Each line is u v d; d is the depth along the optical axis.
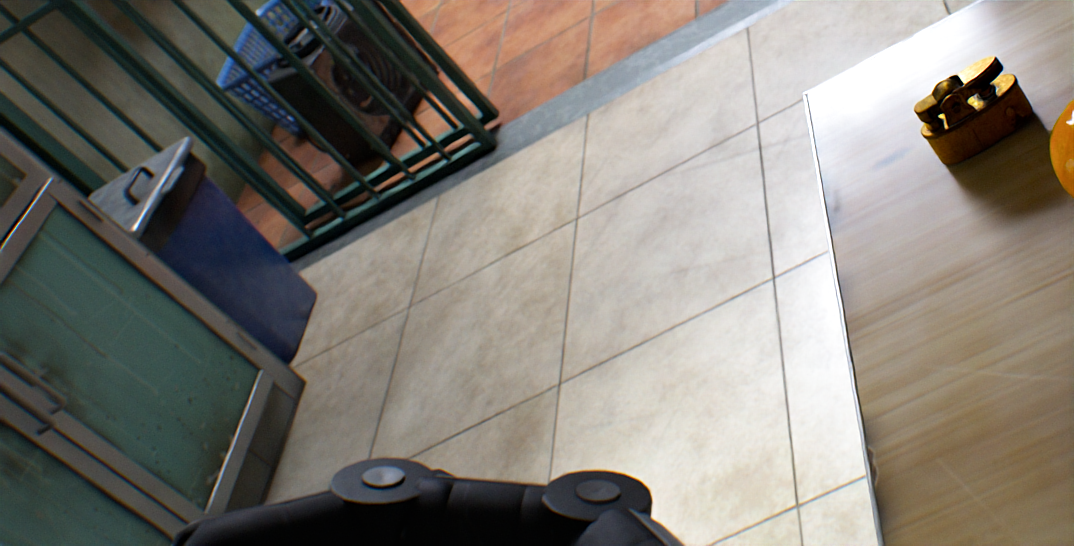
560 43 2.868
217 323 2.141
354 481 0.184
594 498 0.184
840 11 2.286
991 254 0.552
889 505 0.479
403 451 1.966
